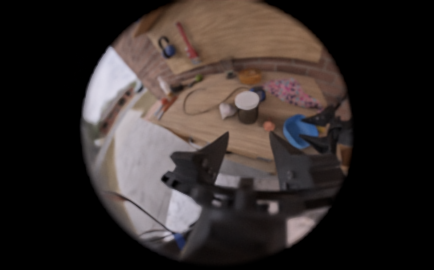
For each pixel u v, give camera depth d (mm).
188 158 59
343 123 74
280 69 397
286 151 61
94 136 6283
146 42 453
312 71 283
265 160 749
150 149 1773
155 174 1345
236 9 188
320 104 206
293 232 121
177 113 494
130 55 609
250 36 297
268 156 224
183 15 249
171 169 1294
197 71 678
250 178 51
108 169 2506
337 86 223
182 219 261
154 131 2101
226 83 489
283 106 283
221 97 428
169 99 673
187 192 62
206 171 77
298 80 322
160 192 1119
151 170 1429
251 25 242
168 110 565
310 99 236
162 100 595
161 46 444
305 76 319
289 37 210
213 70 620
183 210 284
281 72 410
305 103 249
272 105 303
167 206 960
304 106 244
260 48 335
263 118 289
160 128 2048
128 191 1336
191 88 620
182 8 207
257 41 307
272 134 93
